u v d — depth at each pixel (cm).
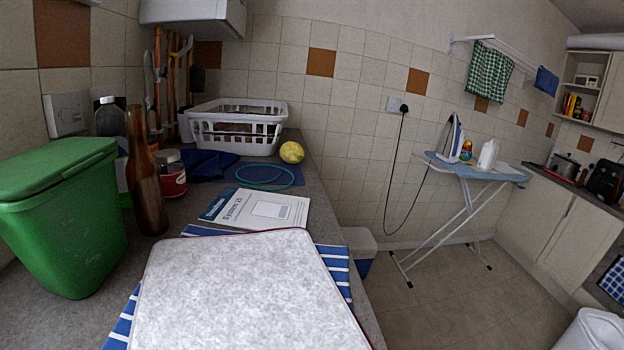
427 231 176.8
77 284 18.4
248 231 40.4
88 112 38.2
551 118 148.4
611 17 74.2
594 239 91.9
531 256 145.5
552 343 83.1
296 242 38.6
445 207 168.6
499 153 154.7
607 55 87.0
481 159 111.9
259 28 100.4
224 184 55.8
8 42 15.4
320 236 41.8
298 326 24.1
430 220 171.8
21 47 17.7
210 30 68.5
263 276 30.8
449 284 142.5
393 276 149.7
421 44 112.7
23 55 18.5
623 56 73.9
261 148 75.5
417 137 138.6
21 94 19.8
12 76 17.5
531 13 104.6
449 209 170.4
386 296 132.7
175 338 19.4
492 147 105.0
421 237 178.7
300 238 39.6
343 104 123.9
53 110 25.9
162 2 47.8
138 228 35.2
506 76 108.3
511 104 136.8
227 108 116.0
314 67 113.2
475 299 127.6
